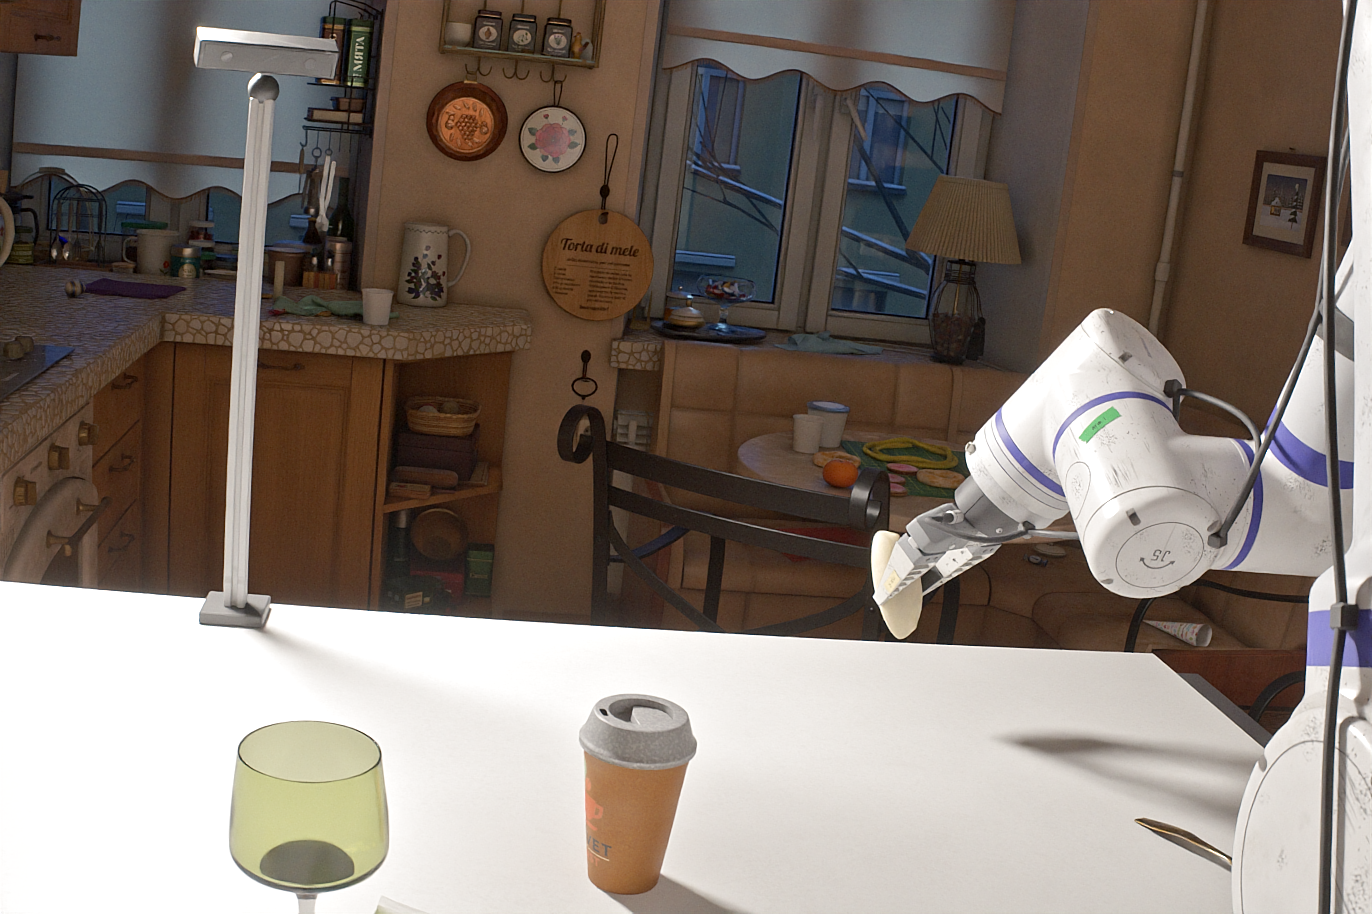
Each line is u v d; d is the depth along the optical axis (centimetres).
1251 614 313.7
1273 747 65.3
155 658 120.8
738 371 364.7
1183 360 383.4
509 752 113.0
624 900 93.2
